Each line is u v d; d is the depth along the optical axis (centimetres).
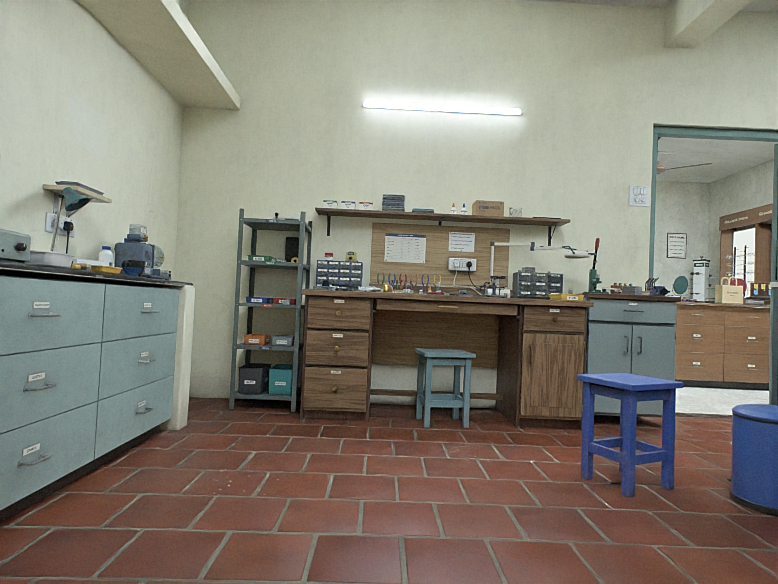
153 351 233.9
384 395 352.5
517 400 300.3
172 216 343.9
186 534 147.7
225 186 353.9
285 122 356.4
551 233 359.1
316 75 357.9
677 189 826.5
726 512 183.4
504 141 360.1
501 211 341.7
